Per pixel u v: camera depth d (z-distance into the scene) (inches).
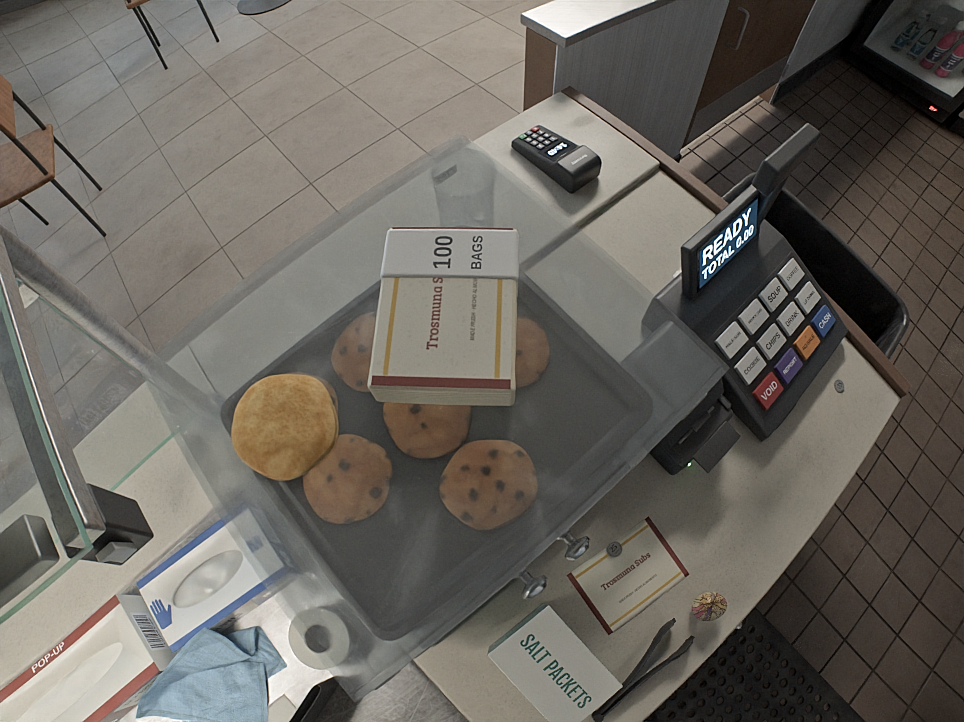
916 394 69.93
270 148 90.58
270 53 103.22
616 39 46.48
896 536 61.85
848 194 85.12
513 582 29.93
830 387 33.84
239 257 81.38
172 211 86.15
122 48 111.17
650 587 29.49
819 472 31.61
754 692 55.22
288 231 82.90
